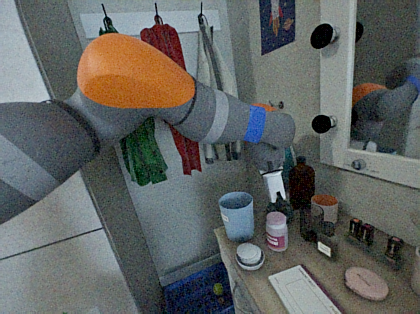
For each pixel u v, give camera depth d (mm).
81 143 276
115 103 286
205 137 414
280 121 448
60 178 252
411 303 349
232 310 947
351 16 452
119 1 873
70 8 822
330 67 530
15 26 411
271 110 500
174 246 1278
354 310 359
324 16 509
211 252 1395
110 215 667
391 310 346
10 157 198
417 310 332
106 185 712
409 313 333
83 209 547
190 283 1176
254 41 882
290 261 492
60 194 518
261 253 523
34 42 447
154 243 1224
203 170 1218
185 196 1219
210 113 379
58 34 615
